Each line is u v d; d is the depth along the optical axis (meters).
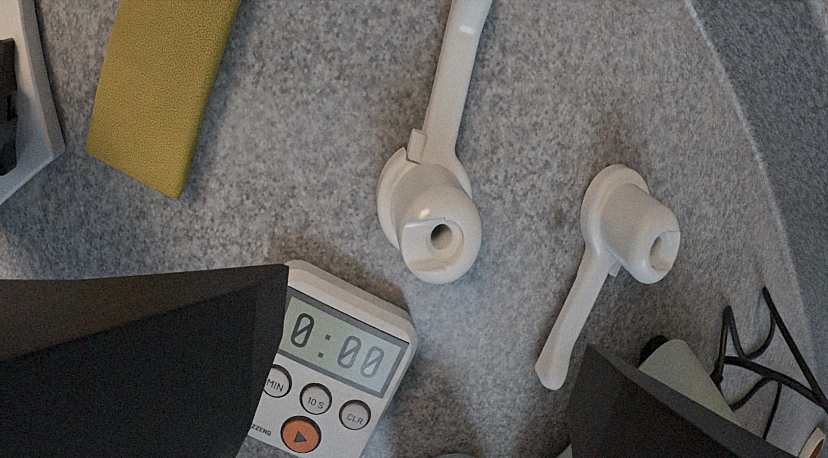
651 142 0.223
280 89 0.187
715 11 0.187
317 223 0.207
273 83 0.185
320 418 0.219
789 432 0.381
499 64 0.199
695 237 0.248
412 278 0.223
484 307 0.235
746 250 0.263
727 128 0.230
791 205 0.235
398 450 0.255
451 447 0.261
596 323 0.252
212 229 0.199
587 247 0.231
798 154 0.192
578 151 0.217
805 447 0.412
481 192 0.215
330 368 0.210
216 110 0.184
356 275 0.218
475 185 0.214
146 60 0.158
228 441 0.053
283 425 0.216
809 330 0.315
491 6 0.190
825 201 0.186
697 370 0.226
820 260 0.229
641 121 0.218
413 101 0.198
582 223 0.226
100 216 0.186
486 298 0.233
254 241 0.204
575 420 0.068
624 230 0.196
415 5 0.185
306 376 0.210
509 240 0.225
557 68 0.203
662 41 0.207
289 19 0.178
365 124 0.197
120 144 0.166
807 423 0.395
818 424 0.413
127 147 0.167
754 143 0.234
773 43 0.156
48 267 0.187
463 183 0.200
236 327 0.051
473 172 0.212
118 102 0.161
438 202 0.165
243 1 0.172
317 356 0.207
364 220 0.210
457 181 0.184
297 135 0.194
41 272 0.186
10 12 0.131
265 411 0.213
